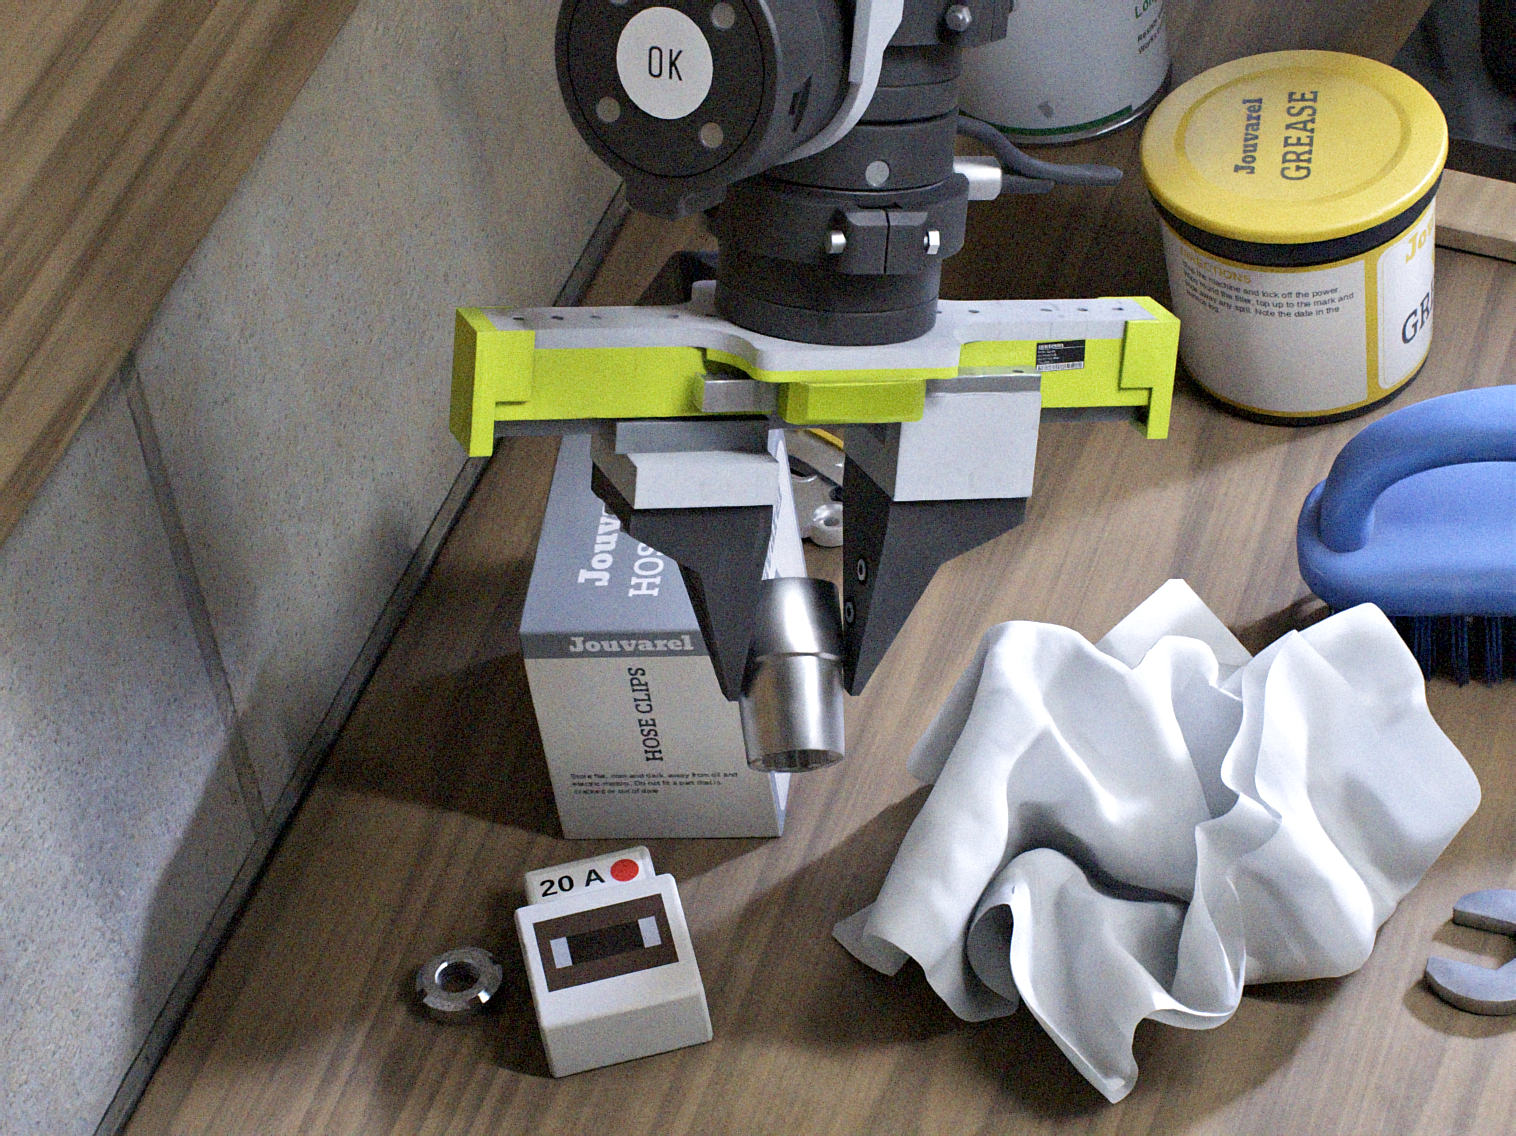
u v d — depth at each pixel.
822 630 1.146
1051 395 1.137
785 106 1.012
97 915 1.311
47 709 1.266
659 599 1.343
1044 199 1.614
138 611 1.313
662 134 1.027
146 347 1.297
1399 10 1.653
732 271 1.101
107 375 1.241
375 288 1.448
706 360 1.104
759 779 1.371
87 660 1.286
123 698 1.311
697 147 1.023
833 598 1.153
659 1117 1.308
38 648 1.256
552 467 1.537
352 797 1.427
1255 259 1.448
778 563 1.391
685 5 1.015
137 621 1.313
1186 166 1.468
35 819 1.267
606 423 1.106
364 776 1.434
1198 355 1.505
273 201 1.367
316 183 1.395
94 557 1.282
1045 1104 1.293
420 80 1.461
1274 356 1.480
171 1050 1.354
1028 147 1.637
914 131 1.080
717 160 1.021
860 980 1.339
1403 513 1.394
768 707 1.140
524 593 1.490
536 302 1.582
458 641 1.476
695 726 1.359
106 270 1.233
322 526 1.431
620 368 1.097
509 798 1.417
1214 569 1.455
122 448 1.291
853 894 1.366
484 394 1.086
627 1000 1.312
